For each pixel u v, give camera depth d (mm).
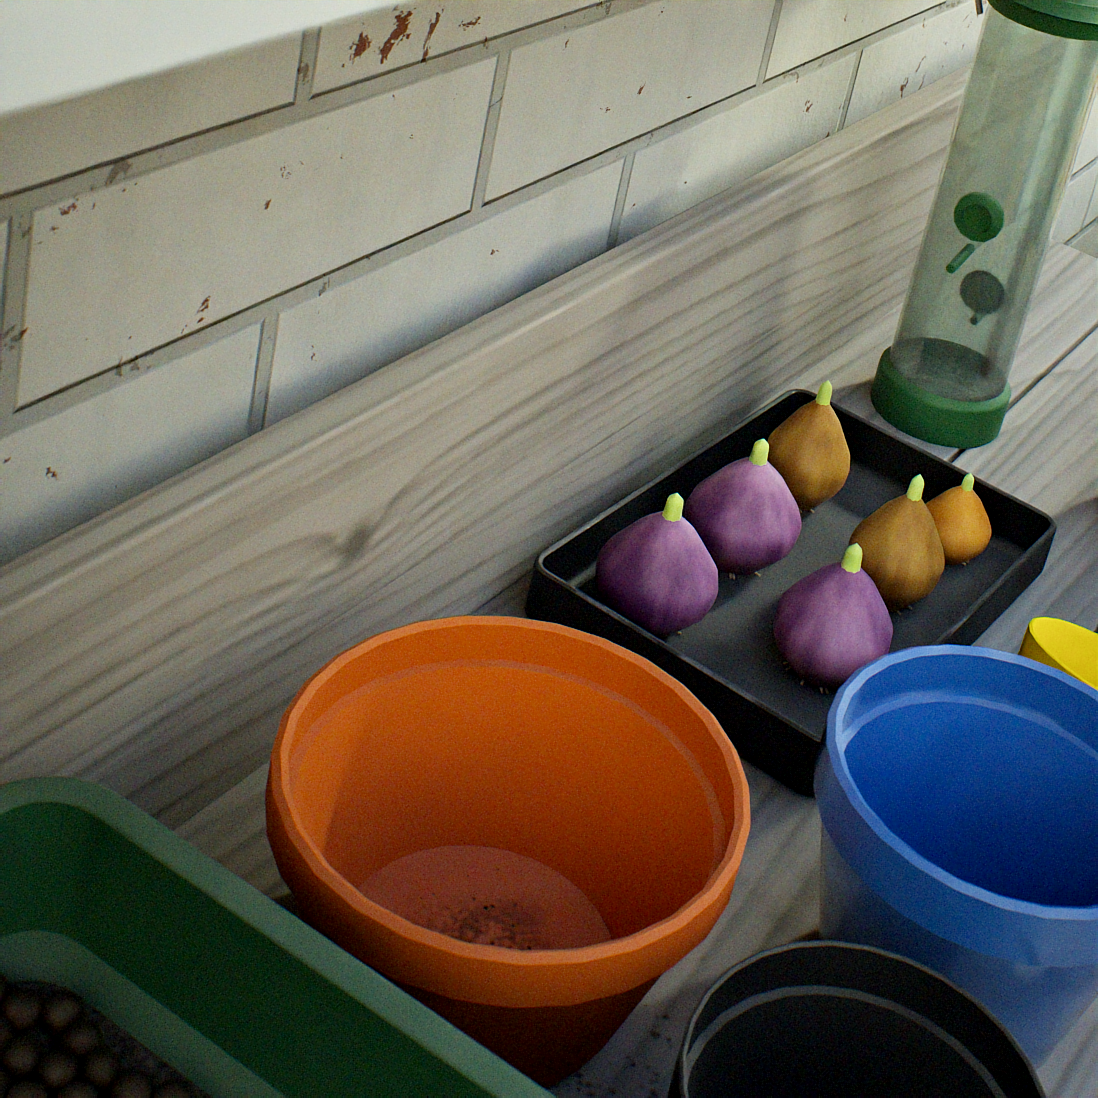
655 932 551
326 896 545
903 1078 566
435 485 727
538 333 753
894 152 1030
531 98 758
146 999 537
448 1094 489
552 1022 556
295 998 510
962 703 683
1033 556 877
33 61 245
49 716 573
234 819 669
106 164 563
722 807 623
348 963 508
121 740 610
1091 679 805
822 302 1020
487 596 801
